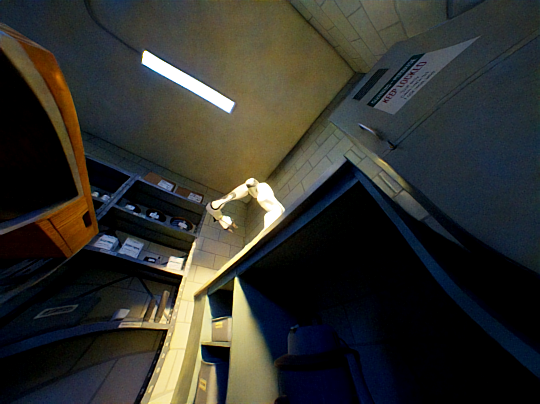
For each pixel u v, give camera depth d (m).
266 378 0.542
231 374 0.494
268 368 0.571
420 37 0.563
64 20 1.185
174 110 1.766
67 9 1.154
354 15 0.864
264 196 1.019
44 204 0.470
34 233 0.479
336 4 0.883
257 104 1.831
